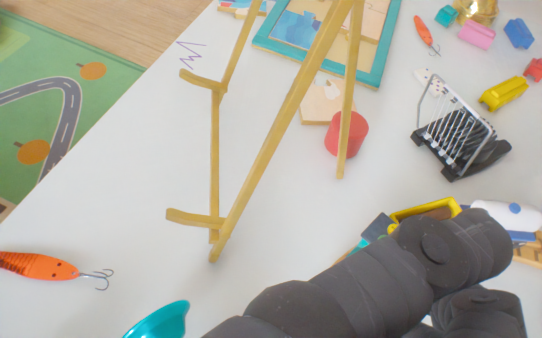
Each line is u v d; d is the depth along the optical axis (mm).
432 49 600
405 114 507
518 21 639
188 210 382
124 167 400
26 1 1405
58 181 380
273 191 409
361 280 65
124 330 313
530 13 954
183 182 400
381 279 65
